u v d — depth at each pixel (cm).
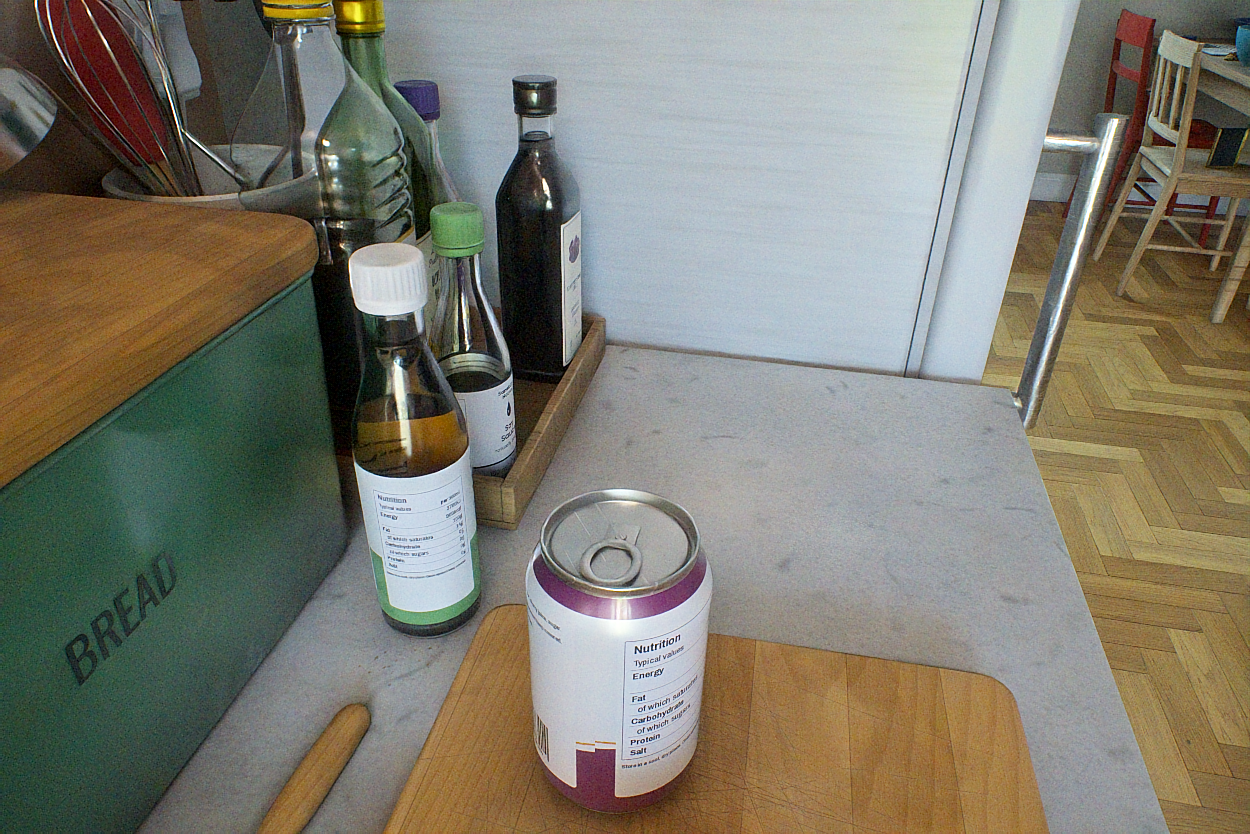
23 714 27.9
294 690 40.9
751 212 67.1
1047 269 339.9
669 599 28.1
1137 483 214.9
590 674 28.7
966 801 34.2
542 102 56.5
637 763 31.0
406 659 42.6
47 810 29.6
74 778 30.6
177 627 35.1
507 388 51.0
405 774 37.1
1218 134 294.4
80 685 30.2
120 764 32.9
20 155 42.1
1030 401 73.7
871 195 64.6
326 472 45.6
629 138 66.2
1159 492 211.8
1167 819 135.9
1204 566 188.2
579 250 63.5
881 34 59.2
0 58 42.3
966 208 63.8
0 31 49.8
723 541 50.9
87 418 28.3
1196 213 405.7
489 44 64.8
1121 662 163.9
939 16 57.9
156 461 32.5
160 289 34.5
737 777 35.0
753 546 50.6
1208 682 160.0
